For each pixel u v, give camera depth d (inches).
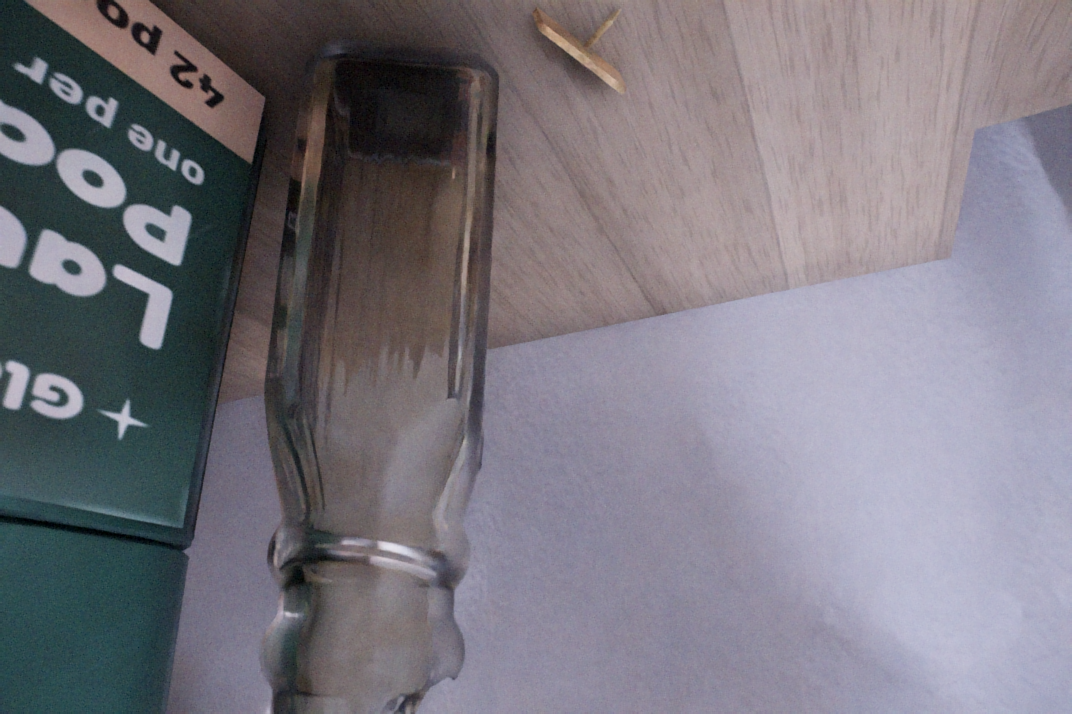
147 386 3.94
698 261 7.82
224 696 9.93
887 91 5.41
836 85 5.37
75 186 3.75
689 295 8.57
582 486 8.75
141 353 3.95
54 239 3.59
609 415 8.95
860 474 7.45
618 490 8.53
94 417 3.62
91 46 3.99
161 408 4.00
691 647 7.54
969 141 5.94
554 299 8.63
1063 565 6.40
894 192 6.65
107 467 3.63
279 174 6.33
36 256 3.48
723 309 8.82
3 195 3.39
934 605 6.71
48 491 3.32
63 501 3.38
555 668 8.08
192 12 4.65
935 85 5.34
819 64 5.17
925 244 7.52
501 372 9.92
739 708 7.12
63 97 3.77
